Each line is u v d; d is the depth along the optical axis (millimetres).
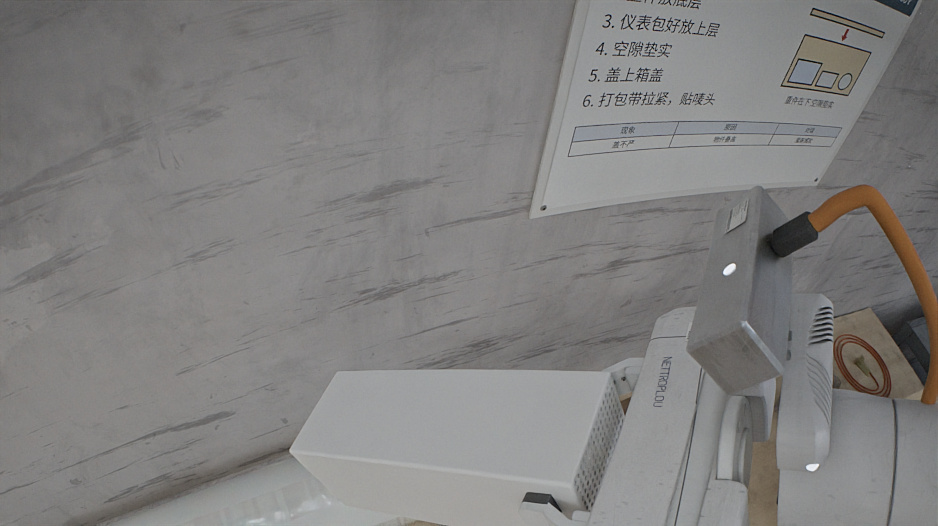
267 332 499
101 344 418
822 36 346
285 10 247
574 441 299
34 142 246
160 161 304
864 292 969
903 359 998
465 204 450
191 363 490
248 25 247
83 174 284
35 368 401
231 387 546
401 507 418
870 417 201
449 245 490
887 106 454
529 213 485
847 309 1020
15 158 247
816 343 193
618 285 649
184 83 264
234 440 632
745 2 308
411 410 375
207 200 348
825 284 862
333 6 256
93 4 193
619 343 788
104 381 456
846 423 205
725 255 180
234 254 403
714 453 257
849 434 203
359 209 414
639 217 542
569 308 658
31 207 283
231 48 256
